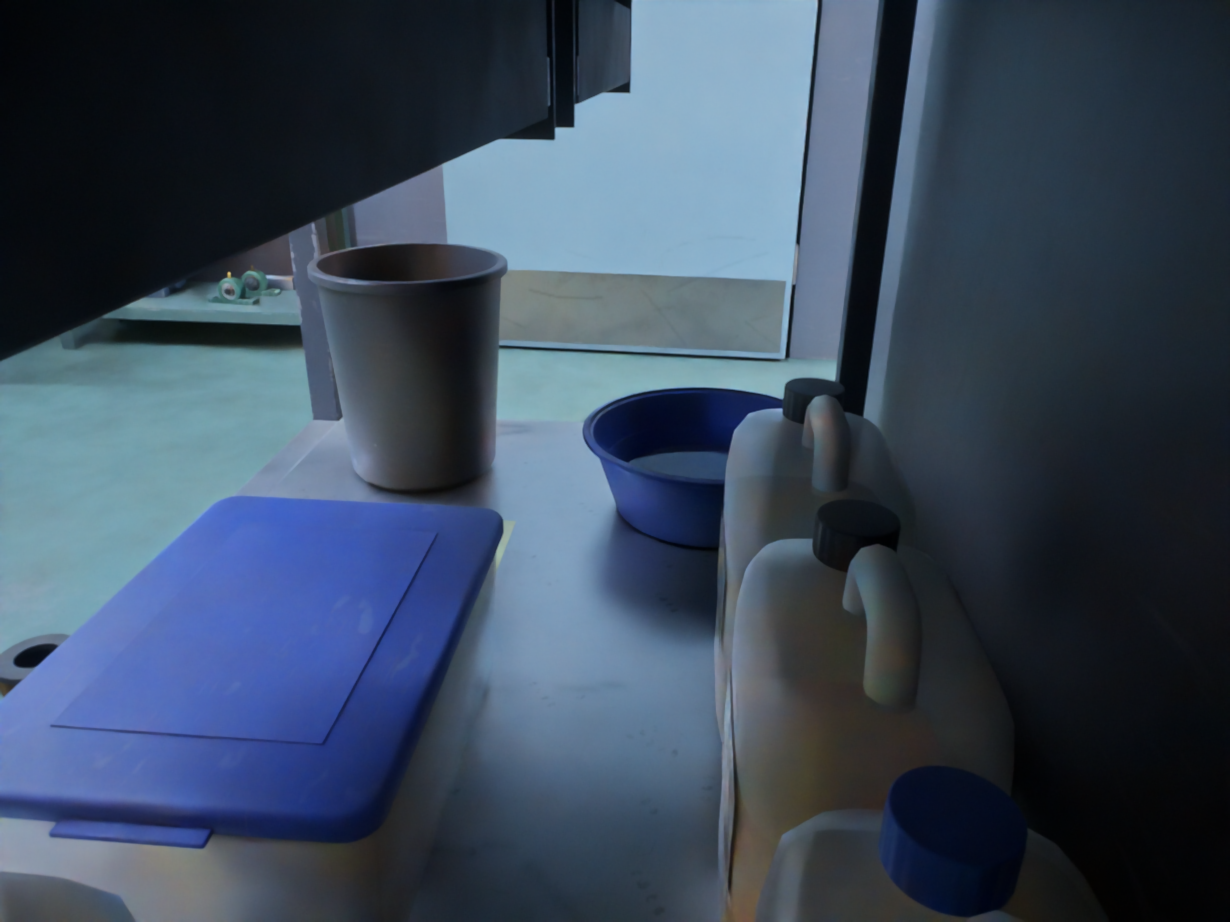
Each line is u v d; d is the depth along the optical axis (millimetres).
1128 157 599
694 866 627
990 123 885
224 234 158
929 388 1062
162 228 140
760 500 618
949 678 432
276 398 2119
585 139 2237
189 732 514
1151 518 548
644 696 791
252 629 605
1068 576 661
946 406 990
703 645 860
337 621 615
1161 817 522
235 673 563
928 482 1048
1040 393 729
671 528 1015
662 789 692
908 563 528
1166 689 523
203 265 152
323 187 199
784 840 359
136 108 132
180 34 142
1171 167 544
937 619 477
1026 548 743
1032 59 781
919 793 325
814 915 313
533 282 2396
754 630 484
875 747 407
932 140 1101
